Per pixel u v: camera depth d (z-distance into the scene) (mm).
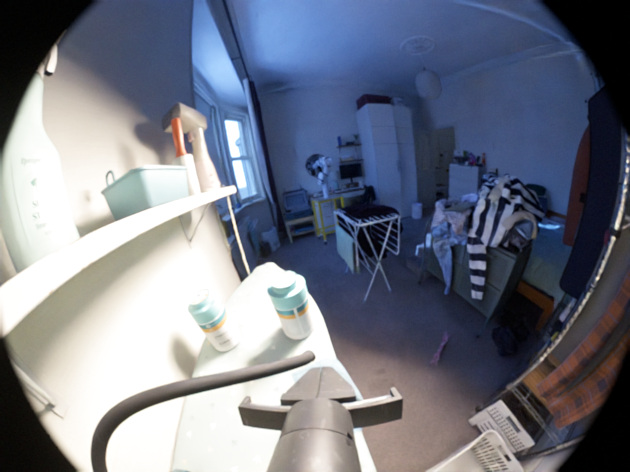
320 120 2941
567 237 286
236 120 2326
